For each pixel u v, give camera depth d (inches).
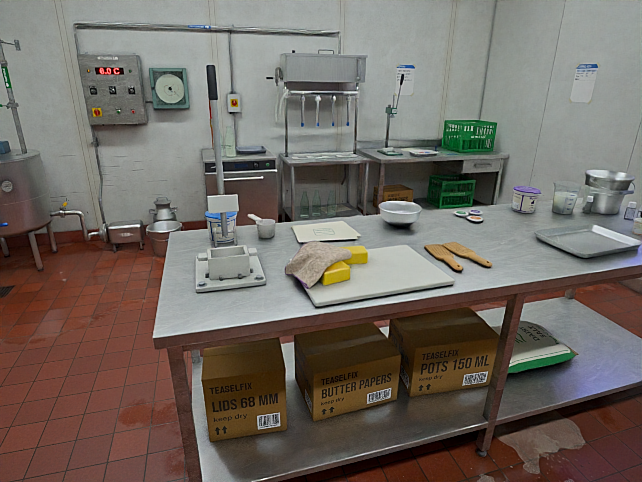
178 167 153.15
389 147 173.00
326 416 63.59
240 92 149.78
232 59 144.99
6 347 91.71
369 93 163.61
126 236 142.06
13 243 145.70
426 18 159.10
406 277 51.77
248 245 63.07
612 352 79.90
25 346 92.21
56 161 140.74
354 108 164.11
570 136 137.32
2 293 115.89
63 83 133.06
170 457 65.57
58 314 105.13
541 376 73.27
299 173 167.47
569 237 67.68
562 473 63.29
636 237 68.20
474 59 171.00
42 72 130.29
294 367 75.19
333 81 143.39
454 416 64.36
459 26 164.00
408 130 174.26
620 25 116.85
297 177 167.85
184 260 57.58
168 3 133.35
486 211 81.11
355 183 176.23
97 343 93.82
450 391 69.63
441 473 63.39
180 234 67.23
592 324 89.33
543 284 53.42
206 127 150.84
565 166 140.47
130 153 146.65
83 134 140.15
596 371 74.55
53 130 137.10
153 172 151.25
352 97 162.25
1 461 63.97
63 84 133.16
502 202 172.81
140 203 153.93
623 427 71.87
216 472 54.62
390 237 66.95
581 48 129.87
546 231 67.91
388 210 75.40
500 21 163.30
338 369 60.89
